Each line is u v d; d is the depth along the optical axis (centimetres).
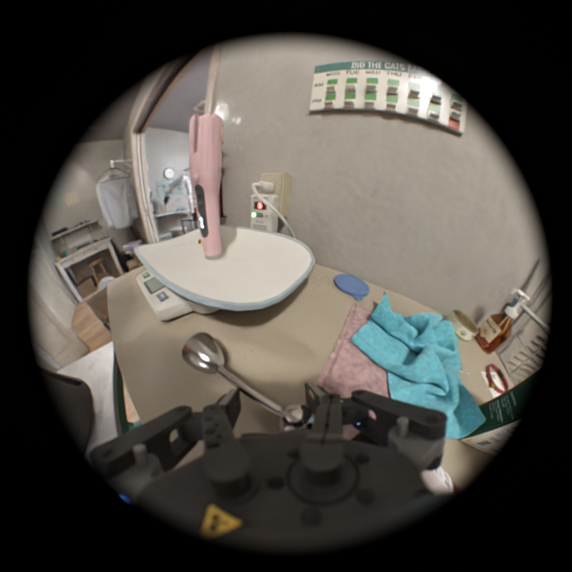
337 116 17.1
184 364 12.8
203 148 12.4
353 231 31.4
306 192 31.6
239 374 13.3
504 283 13.0
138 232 163.4
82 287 90.2
